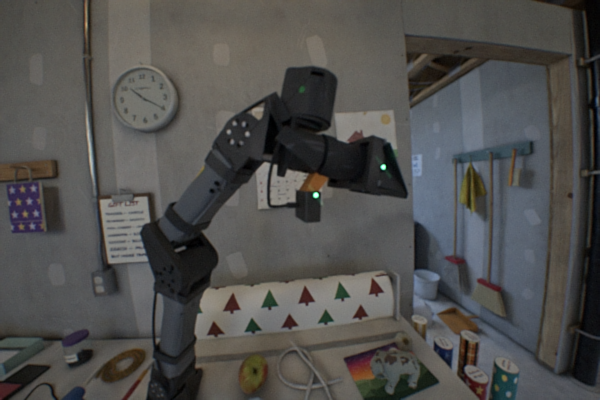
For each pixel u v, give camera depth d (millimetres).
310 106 203
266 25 712
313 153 214
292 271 771
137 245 691
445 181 1847
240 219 742
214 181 248
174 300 280
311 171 230
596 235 852
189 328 321
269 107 206
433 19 771
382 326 567
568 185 926
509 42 810
